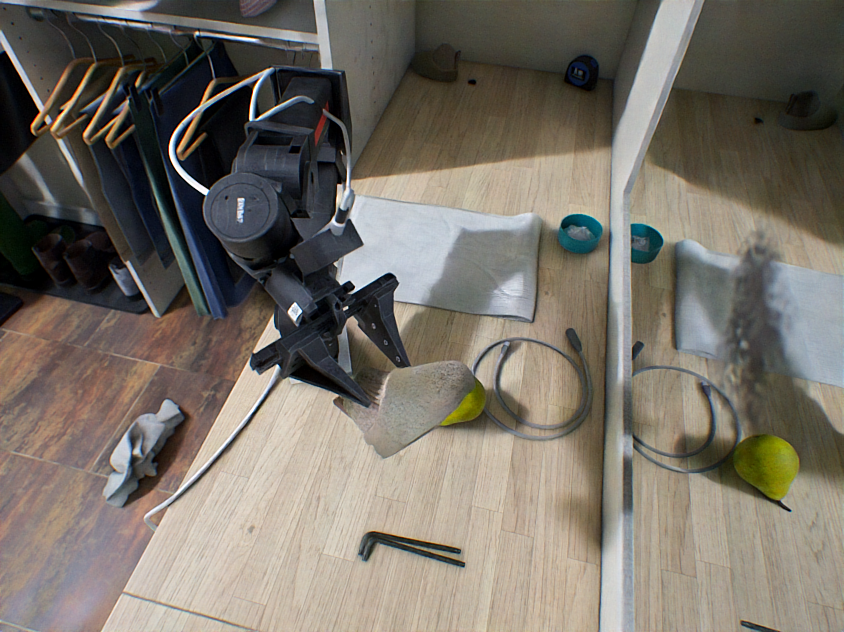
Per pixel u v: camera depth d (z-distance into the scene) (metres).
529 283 0.899
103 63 1.375
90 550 1.479
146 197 1.546
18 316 1.993
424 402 0.452
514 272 0.915
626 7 1.255
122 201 1.571
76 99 1.322
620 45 1.318
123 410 1.754
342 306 0.504
